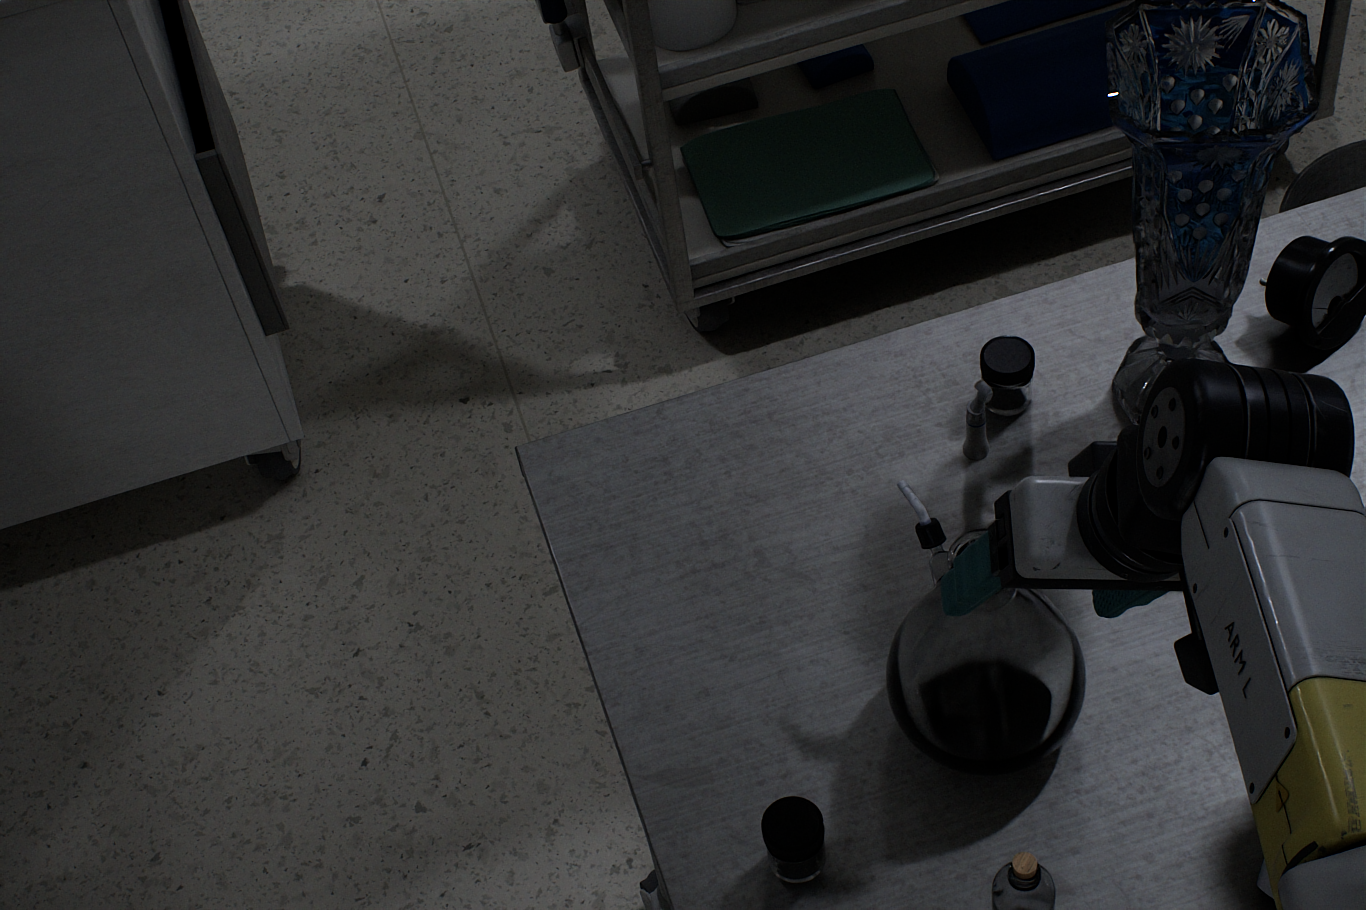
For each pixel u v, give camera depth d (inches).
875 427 66.97
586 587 64.56
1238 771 58.63
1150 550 40.46
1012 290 116.32
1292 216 70.27
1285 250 65.97
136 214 94.59
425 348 118.41
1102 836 57.92
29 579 111.87
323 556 110.70
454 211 124.43
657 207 113.59
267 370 104.23
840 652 62.25
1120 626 61.75
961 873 57.72
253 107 131.58
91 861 101.53
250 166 128.51
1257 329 67.64
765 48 99.85
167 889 100.20
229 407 105.39
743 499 65.87
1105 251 117.25
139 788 103.63
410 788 102.01
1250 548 34.84
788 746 60.59
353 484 113.29
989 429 66.45
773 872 58.34
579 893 97.80
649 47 97.12
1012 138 112.08
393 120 129.54
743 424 67.61
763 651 62.55
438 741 103.38
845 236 111.13
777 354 115.43
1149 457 38.47
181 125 93.52
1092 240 117.83
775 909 57.68
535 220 123.30
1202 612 36.06
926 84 116.89
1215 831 57.65
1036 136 112.41
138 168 92.72
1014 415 66.66
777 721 61.11
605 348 117.00
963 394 67.37
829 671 61.91
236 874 100.28
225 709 105.78
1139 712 60.03
